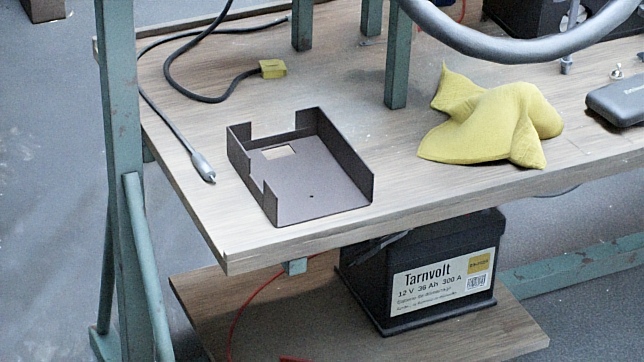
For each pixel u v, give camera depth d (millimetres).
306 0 1887
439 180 1689
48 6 3079
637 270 2444
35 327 2276
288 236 1571
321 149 1731
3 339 2250
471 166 1716
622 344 2284
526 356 2254
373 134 1767
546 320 2328
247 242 1579
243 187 1665
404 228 1639
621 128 1796
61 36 3053
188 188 1660
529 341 2109
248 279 2209
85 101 2840
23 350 2230
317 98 1833
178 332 2276
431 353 2081
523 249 2483
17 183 2601
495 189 1668
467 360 2071
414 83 1872
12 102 2829
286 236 1571
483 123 1706
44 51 2998
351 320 2137
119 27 1656
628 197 2622
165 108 1803
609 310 2354
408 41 1759
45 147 2700
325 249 1602
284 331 2111
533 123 1738
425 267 2064
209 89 1844
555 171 1696
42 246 2449
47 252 2436
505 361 2243
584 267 2298
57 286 2362
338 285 2204
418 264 2054
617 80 1888
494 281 2152
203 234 1611
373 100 1834
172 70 1881
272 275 2219
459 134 1719
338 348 2084
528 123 1704
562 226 2542
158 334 1813
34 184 2600
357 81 1872
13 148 2694
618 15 1450
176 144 1736
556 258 2305
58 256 2428
